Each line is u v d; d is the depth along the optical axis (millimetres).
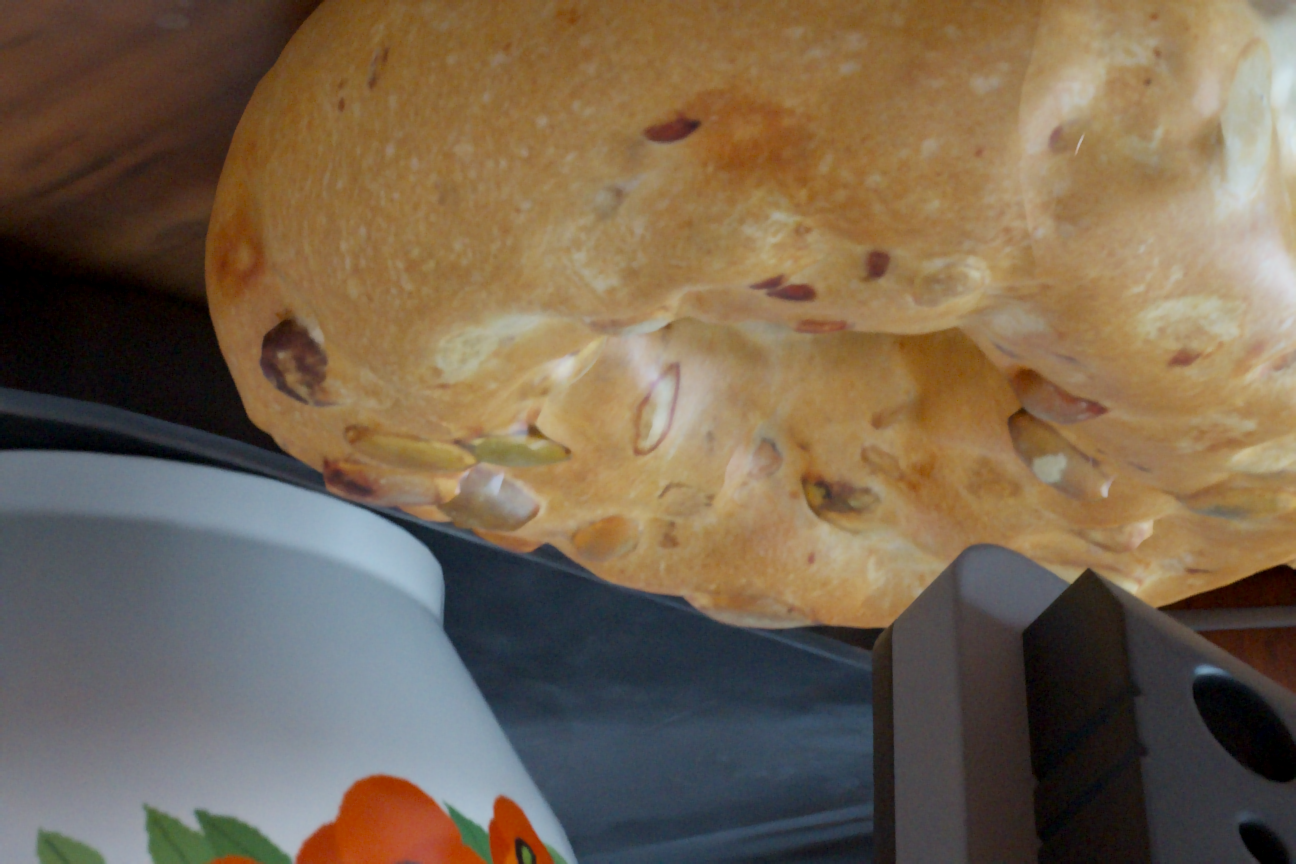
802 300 182
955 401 218
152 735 255
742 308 185
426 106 179
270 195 190
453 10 178
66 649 261
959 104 171
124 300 245
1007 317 186
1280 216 181
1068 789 138
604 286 181
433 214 180
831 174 173
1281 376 190
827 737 368
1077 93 173
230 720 259
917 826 140
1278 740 145
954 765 140
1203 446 198
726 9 171
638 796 398
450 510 219
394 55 180
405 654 282
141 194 235
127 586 268
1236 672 146
